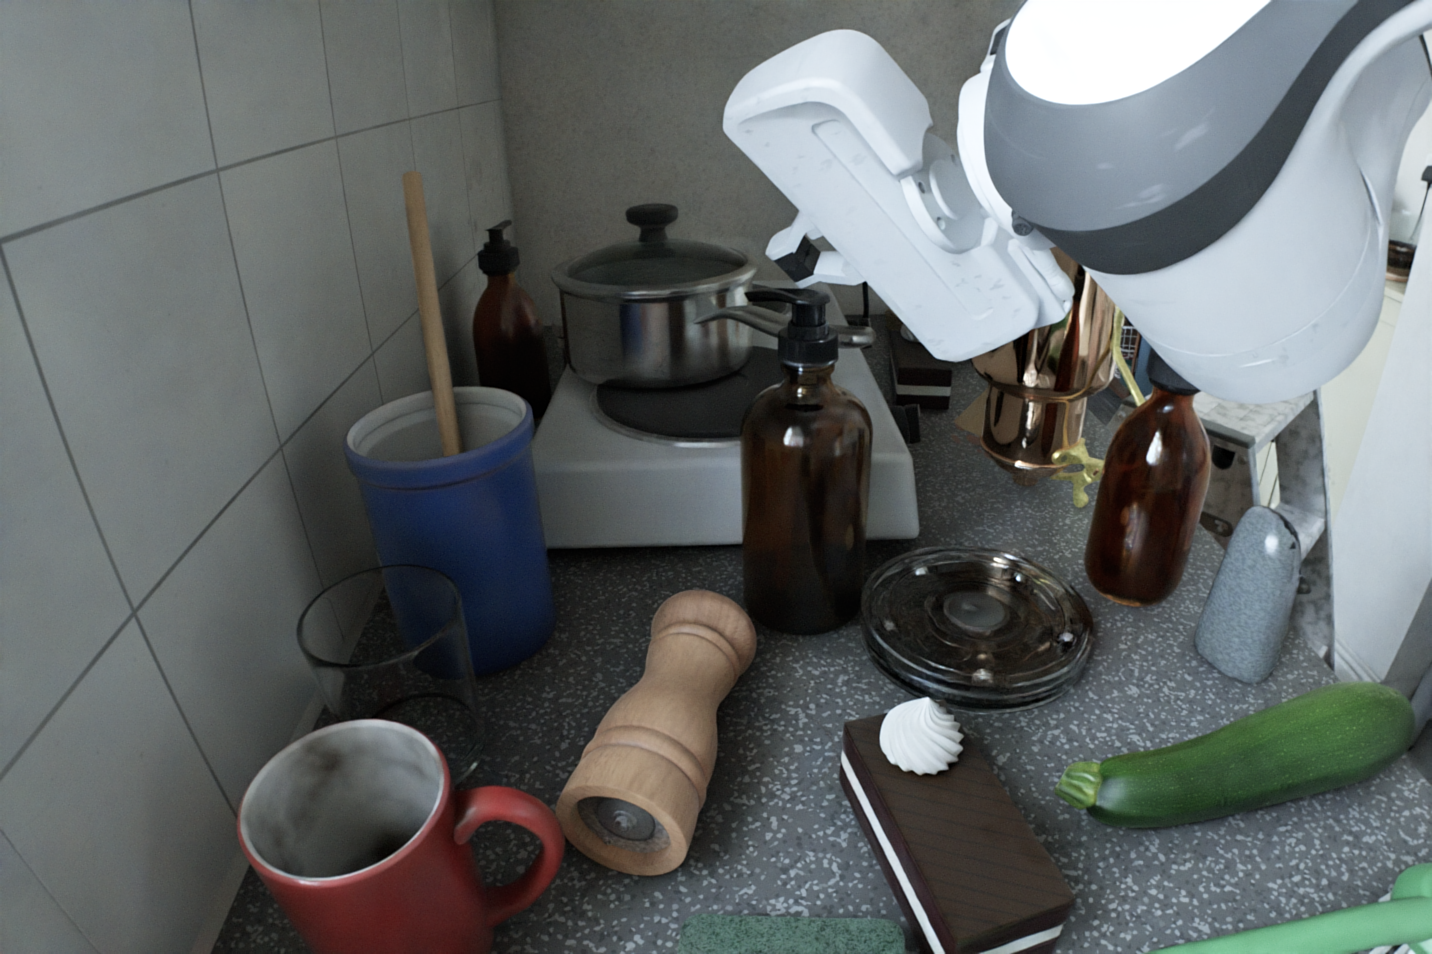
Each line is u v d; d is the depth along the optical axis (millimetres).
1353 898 309
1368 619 1521
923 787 338
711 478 540
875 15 881
